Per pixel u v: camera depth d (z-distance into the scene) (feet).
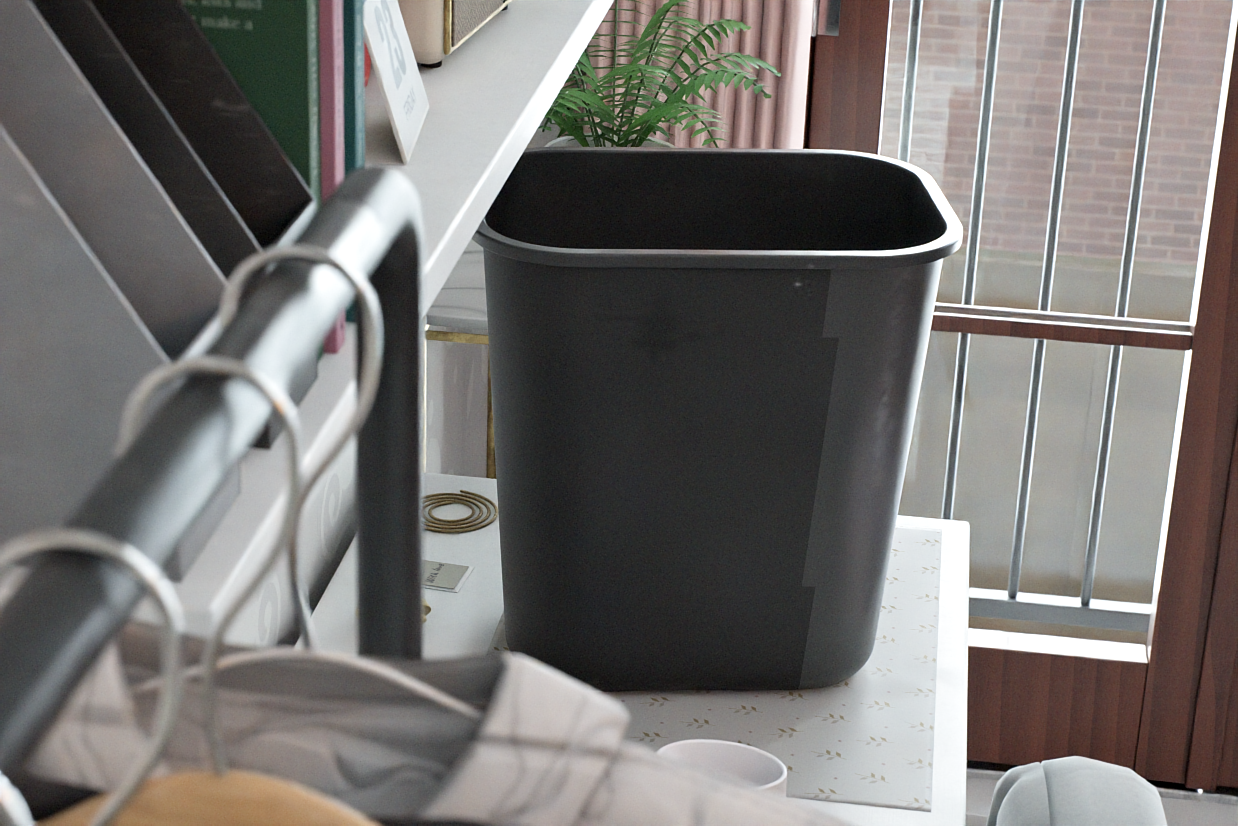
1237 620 10.093
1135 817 5.414
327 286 2.344
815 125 9.577
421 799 2.635
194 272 3.446
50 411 3.239
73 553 1.770
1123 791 5.541
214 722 2.216
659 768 2.501
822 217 6.509
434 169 5.044
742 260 5.691
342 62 3.947
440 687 2.555
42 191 3.119
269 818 2.231
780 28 8.755
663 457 5.954
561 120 7.645
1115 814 5.407
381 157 5.096
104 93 3.537
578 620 6.153
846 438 5.964
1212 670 10.196
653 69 7.363
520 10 6.309
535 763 2.481
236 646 2.571
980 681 10.412
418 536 2.884
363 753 2.625
